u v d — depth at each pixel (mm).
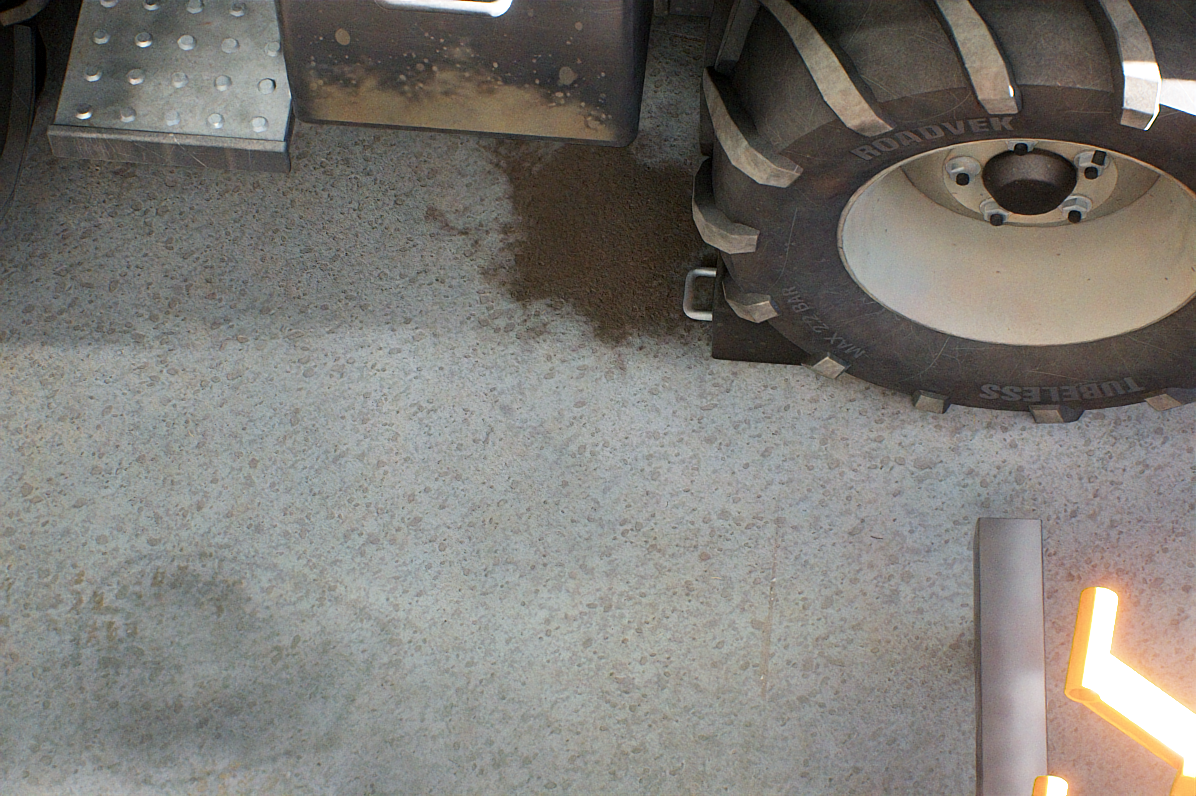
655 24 3250
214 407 3028
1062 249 2899
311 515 2965
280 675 2881
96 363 3056
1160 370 2870
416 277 3098
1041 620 2728
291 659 2889
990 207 2831
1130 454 2979
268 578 2932
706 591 2915
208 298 3091
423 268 3103
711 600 2910
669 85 3210
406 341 3061
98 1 2864
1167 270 2808
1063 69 2518
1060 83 2520
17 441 3013
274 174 3165
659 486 2973
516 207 3138
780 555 2933
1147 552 2926
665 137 3177
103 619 2914
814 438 2996
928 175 2838
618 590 2918
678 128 3182
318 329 3070
